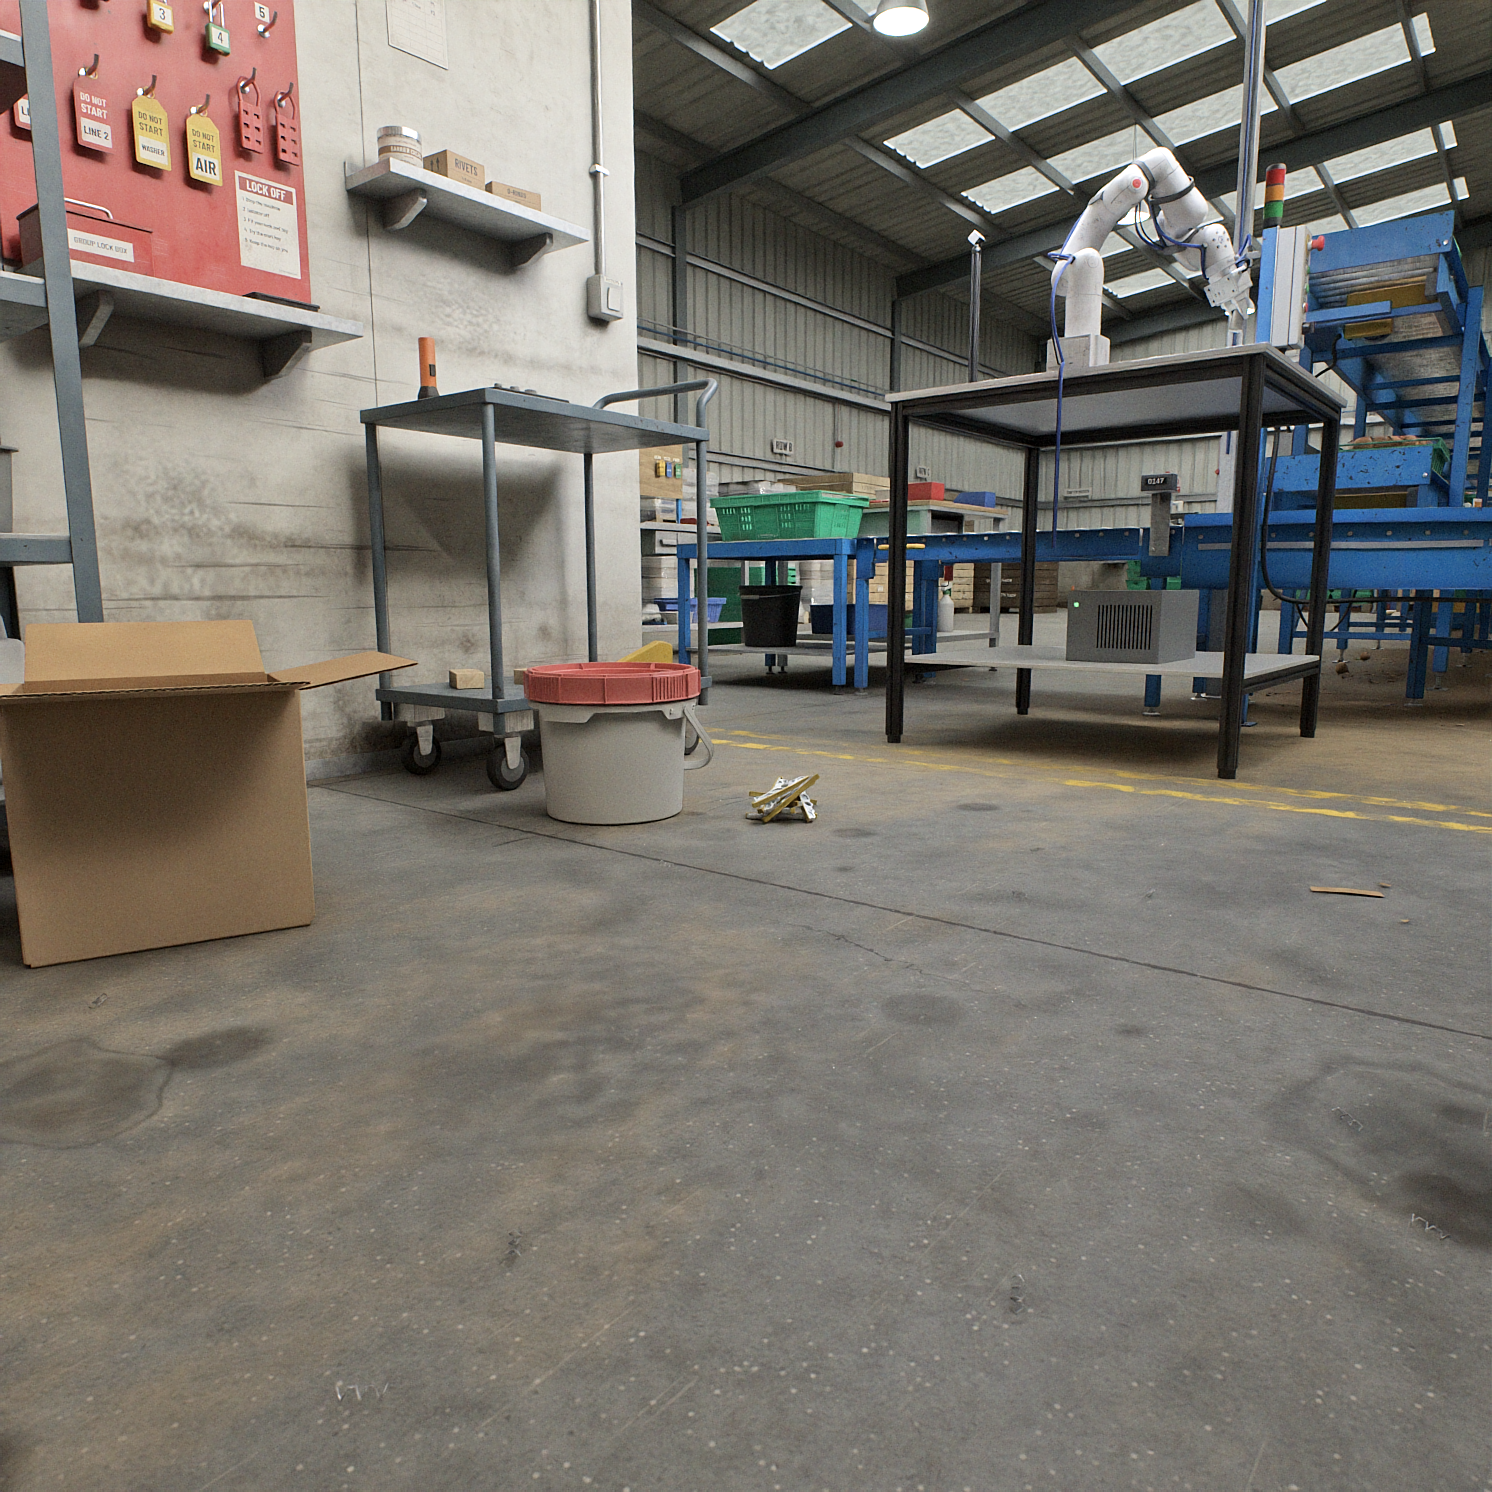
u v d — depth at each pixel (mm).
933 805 2004
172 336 1974
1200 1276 630
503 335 2578
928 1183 731
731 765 2464
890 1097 855
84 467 1524
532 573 2720
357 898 1410
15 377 1781
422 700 2200
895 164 13087
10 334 1620
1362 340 4809
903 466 2699
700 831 1795
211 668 1478
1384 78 12152
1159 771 2368
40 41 1431
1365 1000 1051
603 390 2858
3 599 1792
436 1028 992
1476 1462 494
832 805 2007
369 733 2385
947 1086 874
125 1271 637
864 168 13242
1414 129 12382
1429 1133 794
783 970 1141
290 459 2179
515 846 1693
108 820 1166
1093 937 1245
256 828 1247
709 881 1488
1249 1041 958
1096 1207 702
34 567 1830
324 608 2270
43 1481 486
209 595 2074
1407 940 1230
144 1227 681
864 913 1340
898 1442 508
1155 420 2988
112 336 1893
